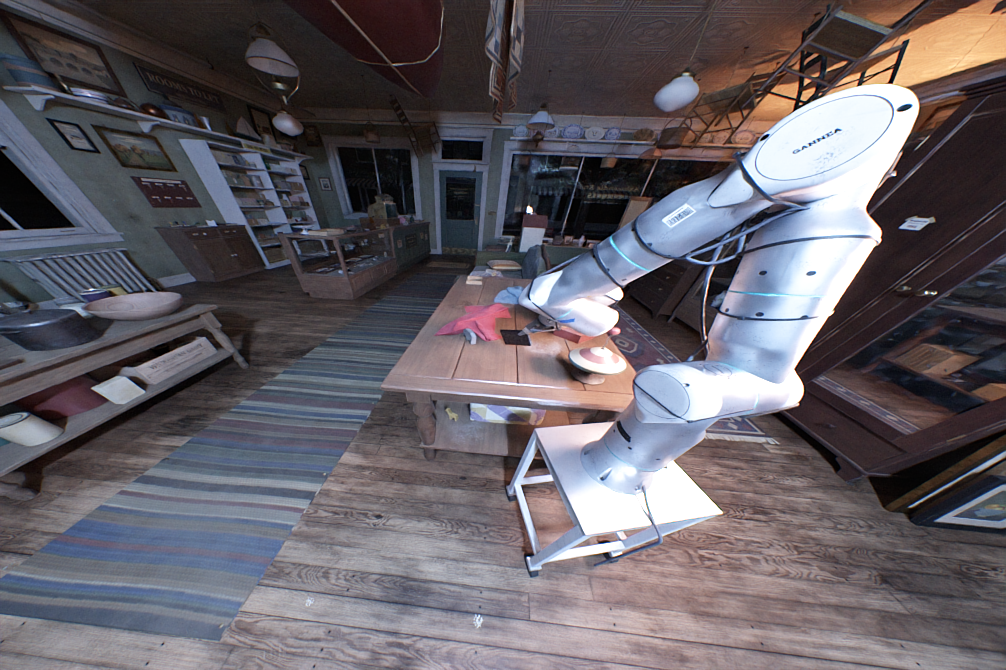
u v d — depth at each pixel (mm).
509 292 1579
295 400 1544
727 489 1162
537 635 739
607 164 4535
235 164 3557
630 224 391
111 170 2687
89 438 1253
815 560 933
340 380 1734
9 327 932
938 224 1056
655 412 411
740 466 1273
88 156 2530
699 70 2816
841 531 1024
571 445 673
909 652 741
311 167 5288
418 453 1259
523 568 875
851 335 1263
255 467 1153
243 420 1390
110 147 2643
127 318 1222
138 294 1382
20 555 848
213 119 3506
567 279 482
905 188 1159
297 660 680
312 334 2309
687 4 1947
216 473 1121
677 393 371
